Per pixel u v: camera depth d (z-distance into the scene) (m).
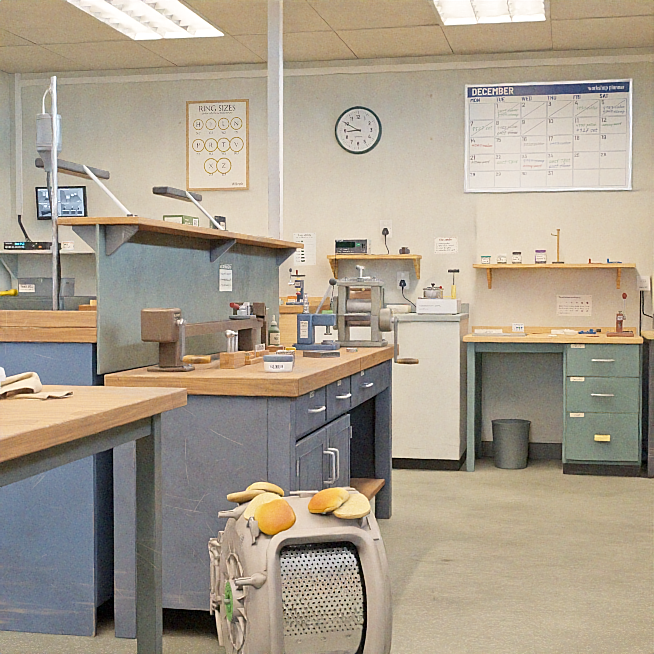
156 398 2.080
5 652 3.265
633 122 6.763
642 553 4.480
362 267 4.987
